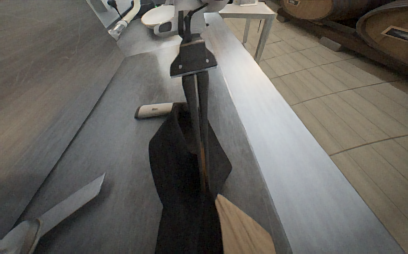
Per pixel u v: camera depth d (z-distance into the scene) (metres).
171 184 0.154
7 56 0.156
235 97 0.276
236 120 0.205
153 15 0.672
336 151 0.694
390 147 0.729
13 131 0.160
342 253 0.164
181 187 0.152
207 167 0.143
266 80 0.307
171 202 0.149
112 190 0.168
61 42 0.203
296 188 0.186
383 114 0.836
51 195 0.177
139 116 0.215
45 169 0.185
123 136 0.204
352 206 0.182
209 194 0.128
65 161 0.196
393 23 0.900
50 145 0.188
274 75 1.035
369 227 0.175
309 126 0.761
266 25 0.712
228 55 0.391
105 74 0.279
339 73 1.047
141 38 0.525
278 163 0.200
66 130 0.204
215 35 0.499
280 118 0.242
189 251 0.130
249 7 0.769
